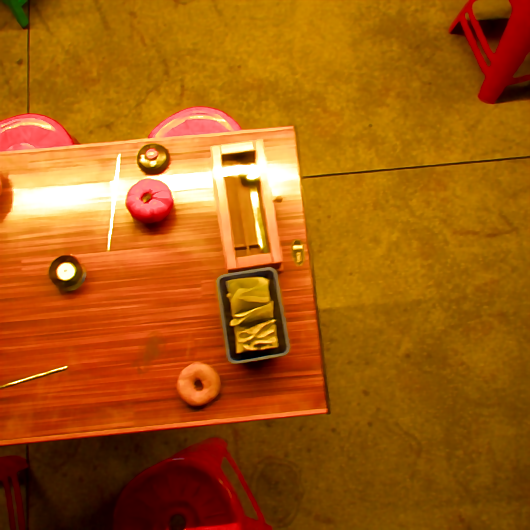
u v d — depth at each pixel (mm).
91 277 1552
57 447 2164
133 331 1517
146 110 2498
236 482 2135
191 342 1510
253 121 2486
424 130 2476
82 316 1526
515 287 2311
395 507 2114
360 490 2128
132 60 2557
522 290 2308
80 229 1584
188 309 1531
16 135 1964
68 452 2160
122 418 1464
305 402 1473
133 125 2481
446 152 2451
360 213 2386
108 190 1611
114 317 1526
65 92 2519
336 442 2169
